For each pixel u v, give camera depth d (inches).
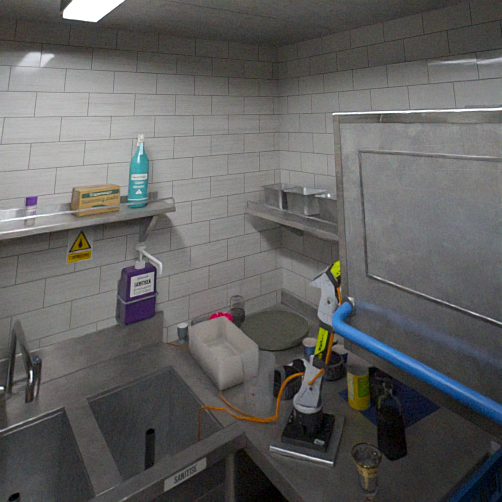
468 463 46.47
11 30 67.50
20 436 52.52
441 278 31.87
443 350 31.08
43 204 65.56
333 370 61.52
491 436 50.30
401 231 35.15
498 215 29.13
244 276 83.97
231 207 85.18
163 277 74.43
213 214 82.51
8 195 63.06
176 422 61.10
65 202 67.44
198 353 65.99
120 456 58.55
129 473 58.59
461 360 29.95
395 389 58.00
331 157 82.03
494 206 29.41
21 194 64.07
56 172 67.49
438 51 66.03
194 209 80.35
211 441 49.25
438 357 31.32
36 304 62.56
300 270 85.20
